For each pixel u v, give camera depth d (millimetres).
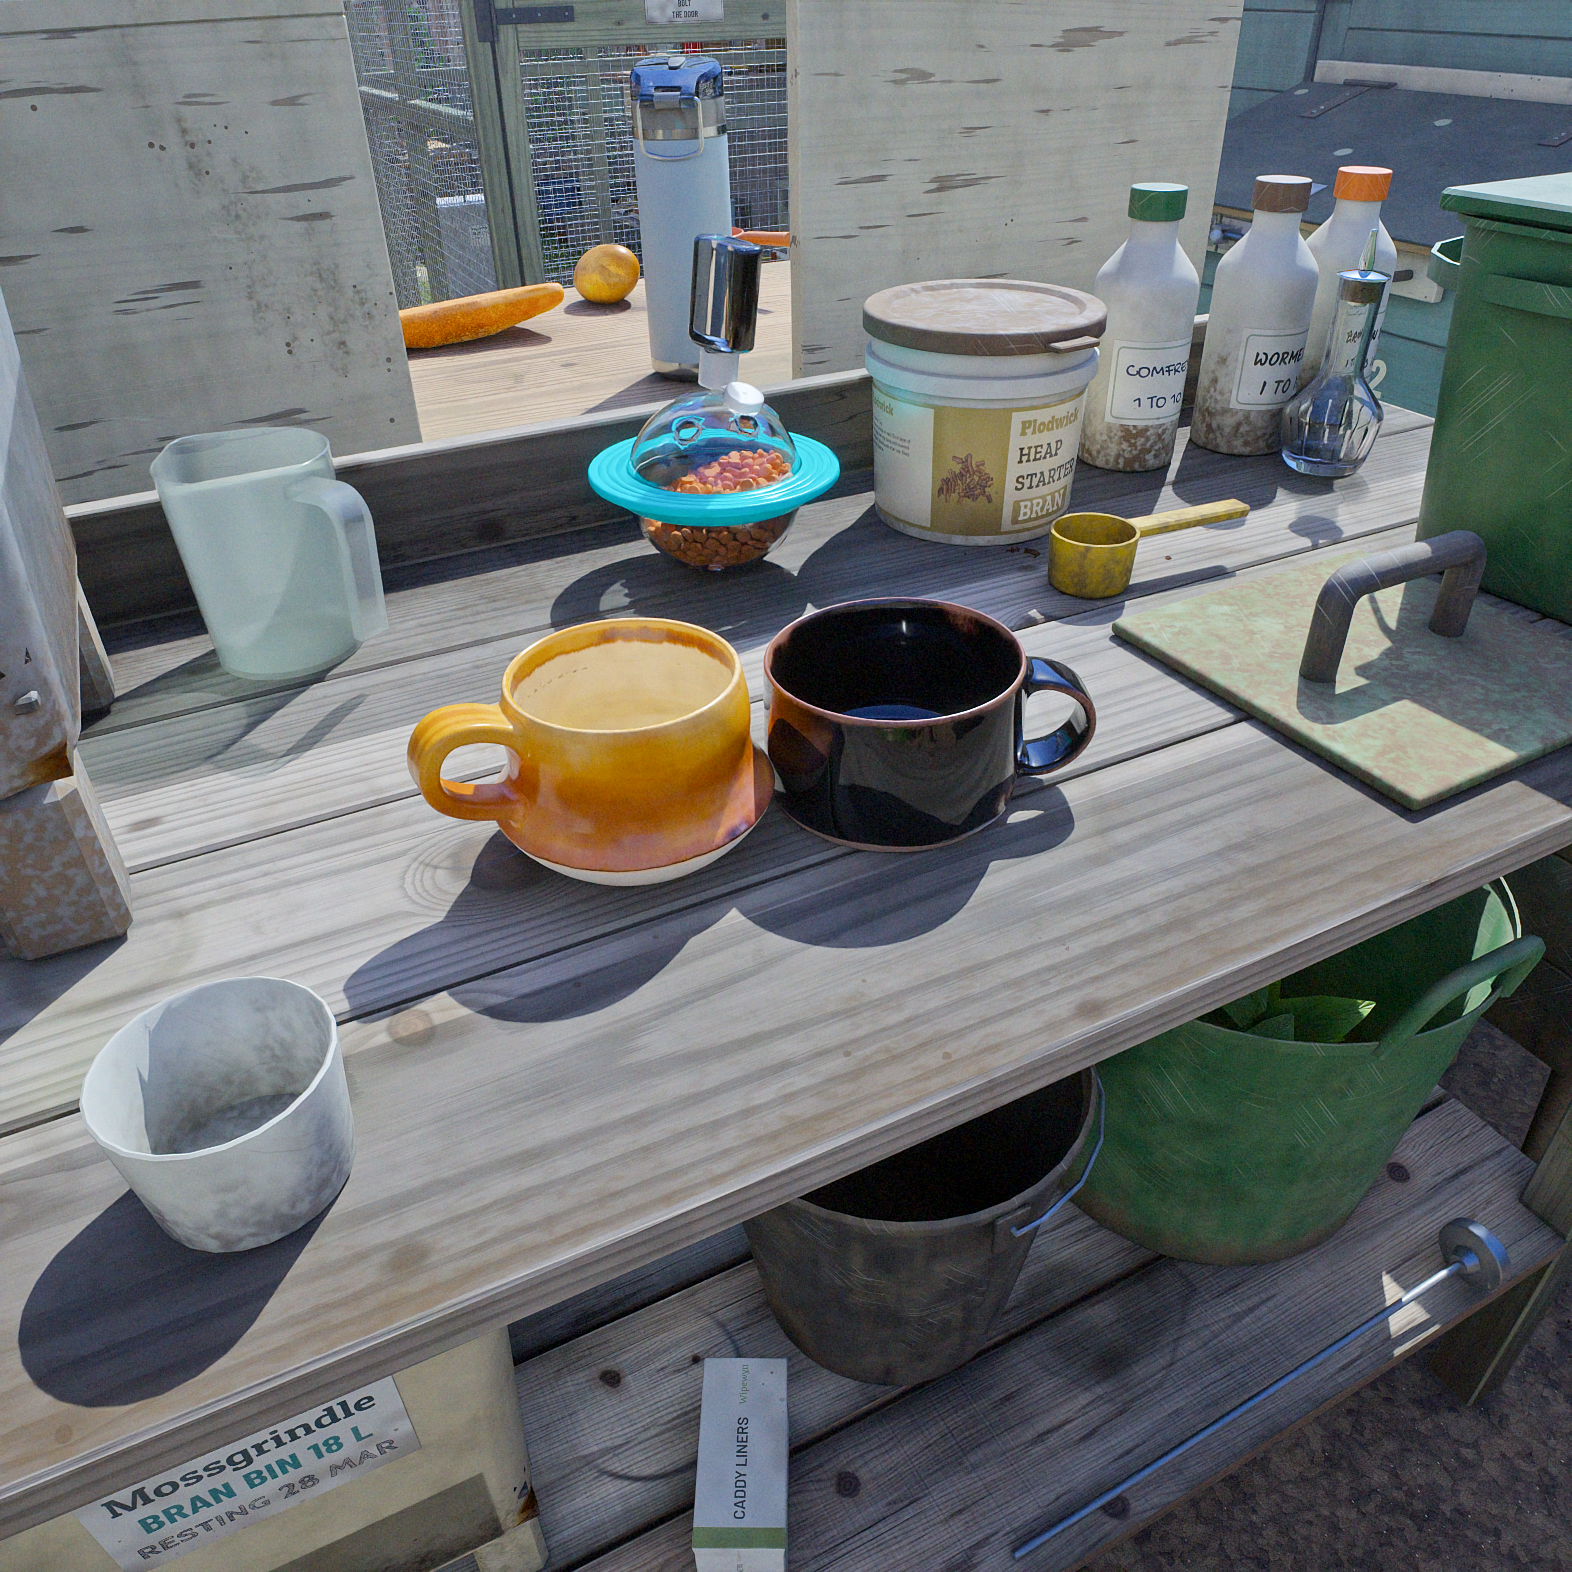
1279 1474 1098
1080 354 715
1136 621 655
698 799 460
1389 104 1646
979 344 684
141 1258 348
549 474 777
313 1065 386
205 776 563
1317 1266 976
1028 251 1042
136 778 563
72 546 571
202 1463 561
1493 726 558
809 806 500
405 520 748
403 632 683
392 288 825
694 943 459
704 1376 840
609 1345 935
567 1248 349
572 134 7236
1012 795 539
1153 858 496
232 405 815
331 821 530
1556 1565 1027
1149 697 604
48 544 478
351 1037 421
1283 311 835
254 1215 340
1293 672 605
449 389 1090
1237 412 879
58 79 683
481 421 1007
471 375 1127
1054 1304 956
